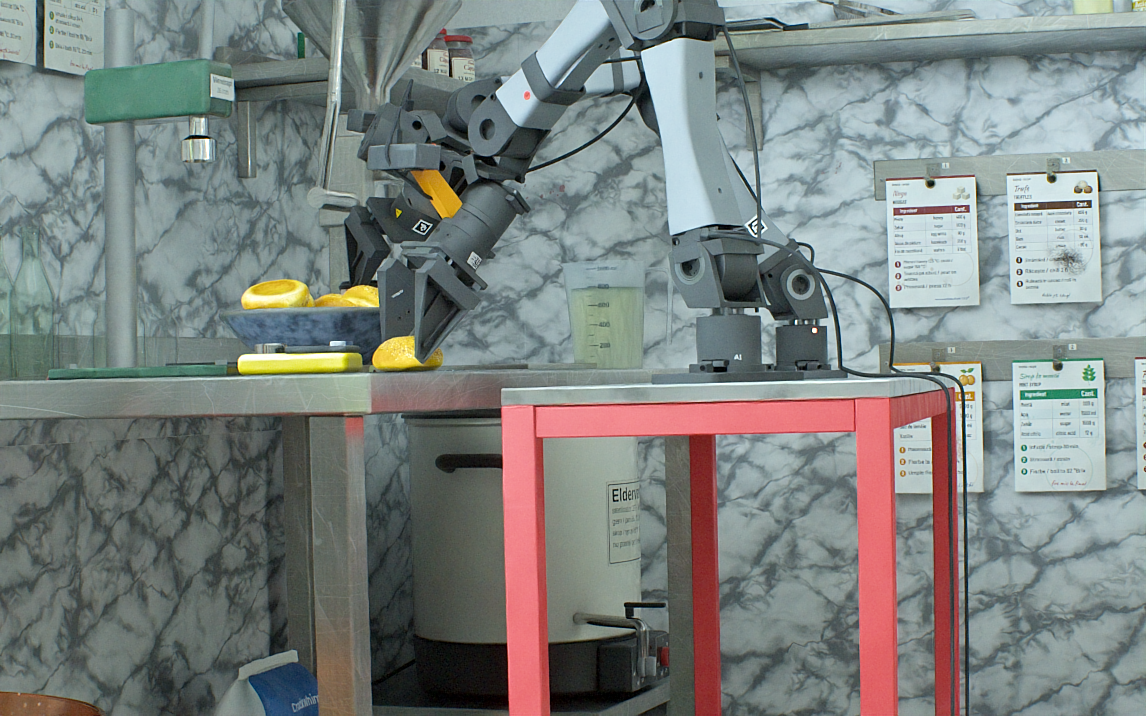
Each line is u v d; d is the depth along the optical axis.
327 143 2.900
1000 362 3.605
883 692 1.981
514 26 3.900
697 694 3.000
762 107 3.749
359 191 2.993
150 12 3.102
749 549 3.754
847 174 3.699
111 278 2.386
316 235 3.586
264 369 2.198
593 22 2.302
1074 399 3.536
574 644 3.422
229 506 3.289
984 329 3.621
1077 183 3.535
